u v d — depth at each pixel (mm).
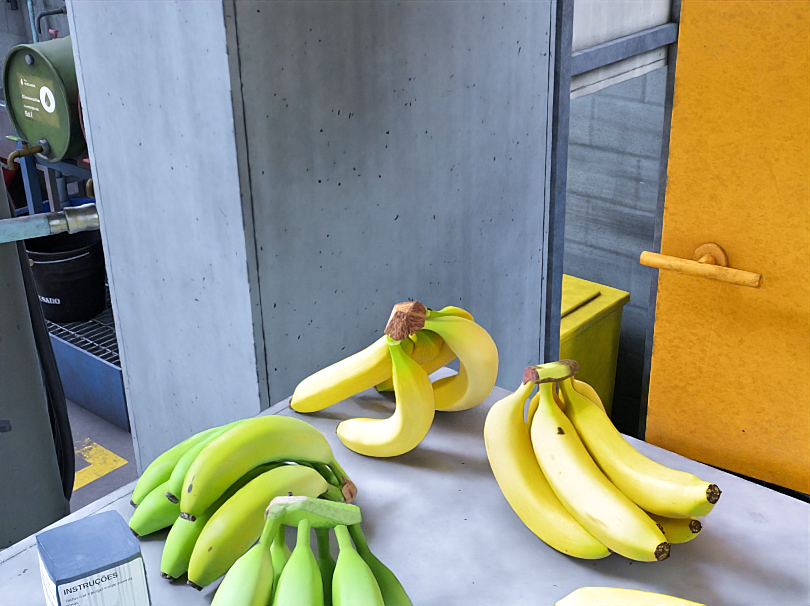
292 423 851
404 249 1827
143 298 1772
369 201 1724
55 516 1199
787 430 909
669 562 827
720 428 945
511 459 867
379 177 1727
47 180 3998
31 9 4398
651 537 734
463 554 841
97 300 3500
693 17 826
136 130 1622
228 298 1610
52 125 3507
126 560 703
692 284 910
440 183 1856
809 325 864
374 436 951
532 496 848
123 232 1744
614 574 815
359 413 1044
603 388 2893
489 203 1987
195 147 1539
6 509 1148
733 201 862
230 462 814
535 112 2026
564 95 2088
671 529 816
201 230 1598
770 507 889
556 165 2135
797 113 809
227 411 1718
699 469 942
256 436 829
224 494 832
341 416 1039
